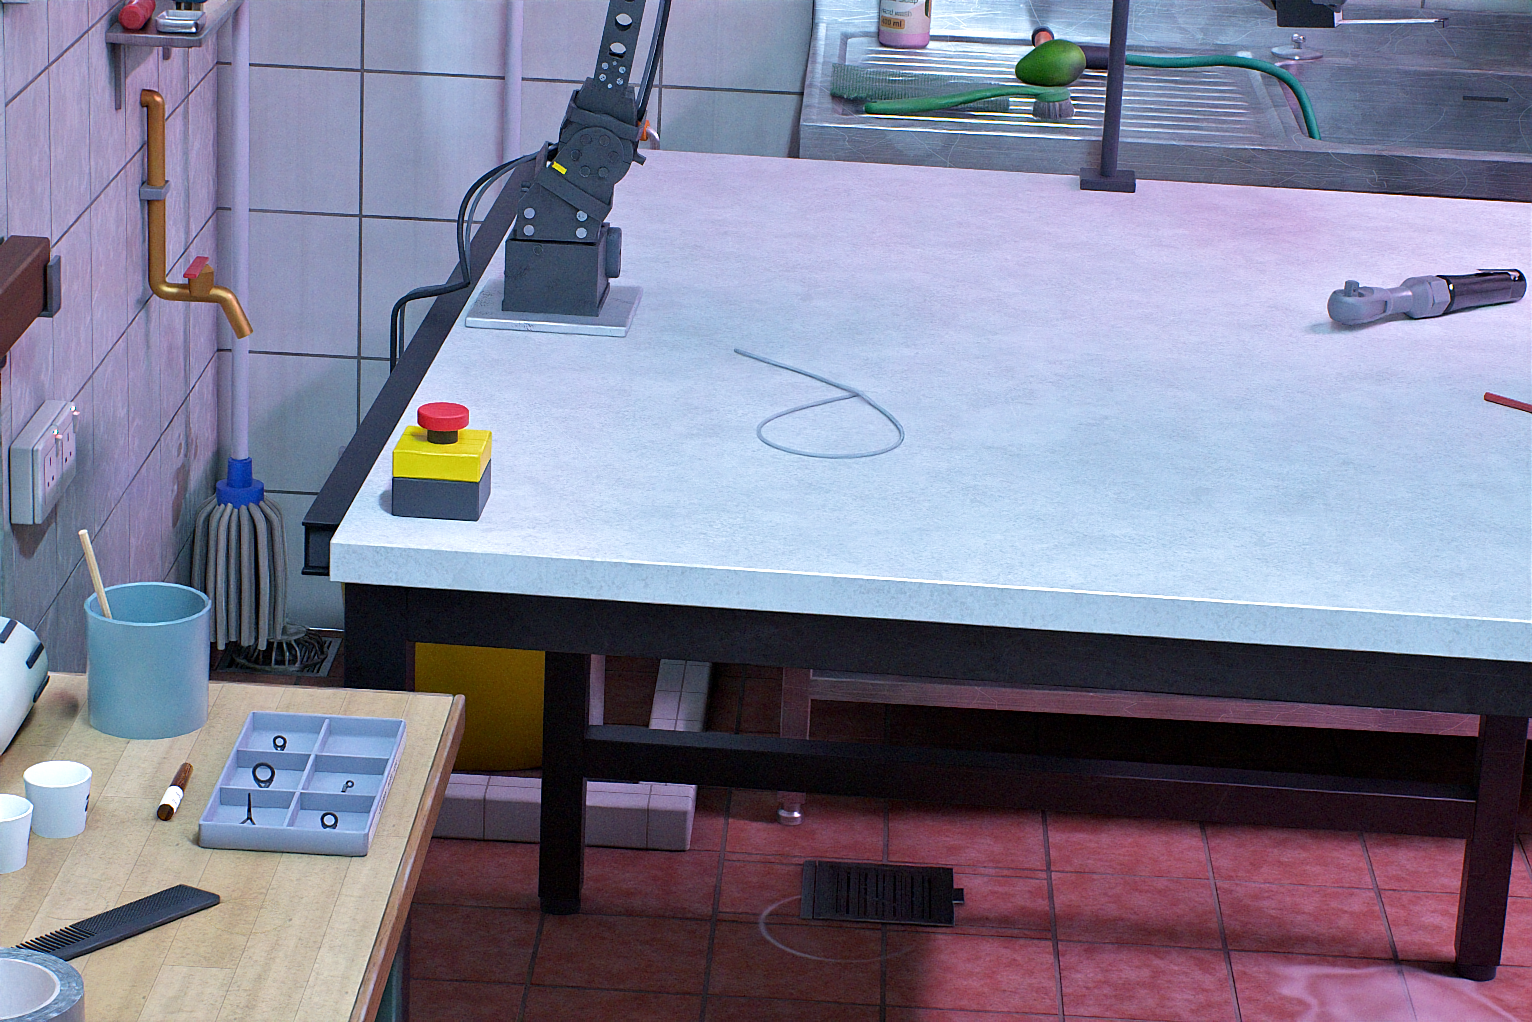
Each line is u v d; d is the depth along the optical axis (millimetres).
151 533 4679
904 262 3685
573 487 2957
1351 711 4550
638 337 3382
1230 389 3309
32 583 4005
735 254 3684
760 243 3731
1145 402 3257
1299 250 3805
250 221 5029
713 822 4626
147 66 4486
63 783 2430
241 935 2279
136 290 4494
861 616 2796
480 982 4168
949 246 3754
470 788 4539
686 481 2985
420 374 3248
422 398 3170
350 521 2853
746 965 4238
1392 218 3957
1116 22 3978
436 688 4703
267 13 4938
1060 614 2784
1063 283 3635
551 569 2802
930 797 4264
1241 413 3239
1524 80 4797
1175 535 2912
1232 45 4881
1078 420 3196
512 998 4130
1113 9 3977
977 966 4264
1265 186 4330
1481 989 4267
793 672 4561
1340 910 4459
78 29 4083
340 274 5048
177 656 2558
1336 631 2773
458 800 4521
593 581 2803
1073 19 4881
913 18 4770
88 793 2411
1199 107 4519
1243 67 4697
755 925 4342
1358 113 4816
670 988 4172
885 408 3204
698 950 4271
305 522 2858
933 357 3363
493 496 2926
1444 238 3883
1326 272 3724
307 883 2356
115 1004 2181
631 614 2820
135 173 4448
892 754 4271
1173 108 4517
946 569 2810
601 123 3361
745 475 3007
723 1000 4150
